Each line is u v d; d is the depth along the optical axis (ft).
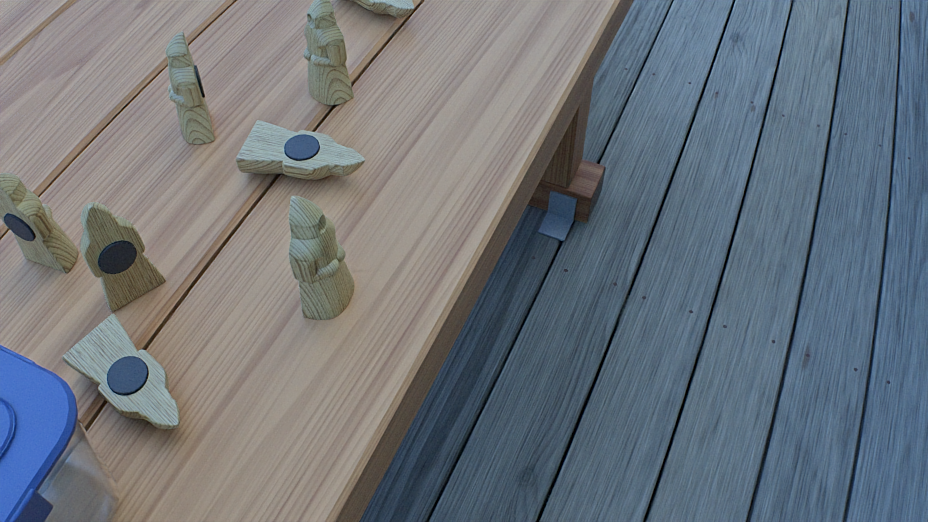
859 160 4.995
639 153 5.024
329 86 1.560
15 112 1.618
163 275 1.337
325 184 1.460
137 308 1.296
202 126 1.506
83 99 1.633
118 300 1.282
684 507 3.613
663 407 3.935
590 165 4.638
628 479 3.707
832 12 6.049
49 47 1.759
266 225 1.402
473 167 1.481
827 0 6.156
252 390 1.201
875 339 4.181
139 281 1.286
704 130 5.157
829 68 5.591
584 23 1.757
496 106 1.584
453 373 4.074
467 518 3.605
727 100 5.345
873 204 4.756
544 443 3.830
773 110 5.289
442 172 1.474
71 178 1.486
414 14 1.783
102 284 1.247
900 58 5.718
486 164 1.485
